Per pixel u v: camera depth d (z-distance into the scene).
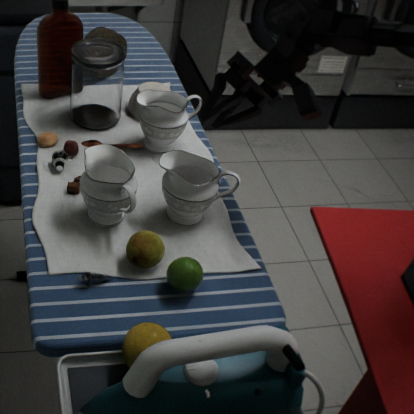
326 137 2.792
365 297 0.920
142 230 0.927
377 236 1.025
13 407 1.723
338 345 1.908
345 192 2.492
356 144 2.762
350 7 2.340
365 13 2.473
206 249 0.968
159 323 0.859
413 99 2.767
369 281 0.945
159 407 0.722
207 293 0.902
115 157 0.982
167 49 3.176
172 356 0.678
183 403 0.719
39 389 1.771
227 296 0.899
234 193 2.459
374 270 0.964
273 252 2.217
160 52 1.461
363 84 2.658
